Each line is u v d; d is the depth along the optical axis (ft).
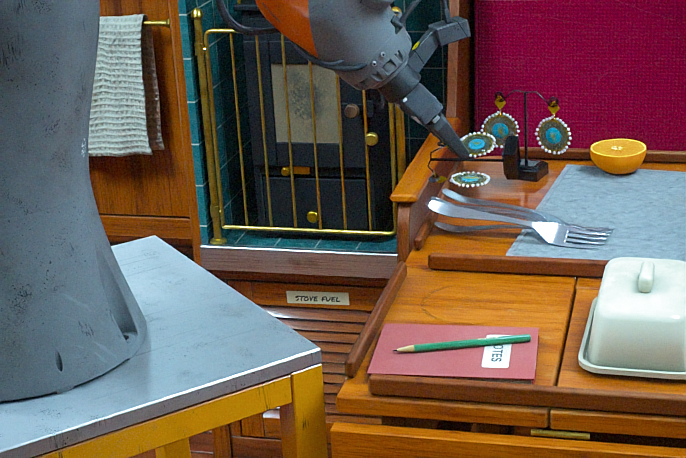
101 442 3.619
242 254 7.411
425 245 4.834
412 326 4.106
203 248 7.461
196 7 7.028
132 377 3.814
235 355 3.915
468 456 3.650
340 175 7.419
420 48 5.326
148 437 3.697
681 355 3.719
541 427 3.651
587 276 4.466
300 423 3.971
